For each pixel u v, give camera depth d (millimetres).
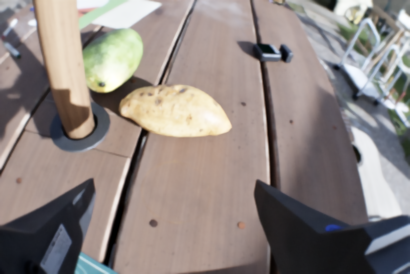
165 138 256
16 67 284
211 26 441
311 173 262
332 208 236
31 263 54
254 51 401
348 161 286
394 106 1912
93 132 251
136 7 449
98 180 211
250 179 244
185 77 326
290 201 99
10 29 345
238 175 244
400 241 51
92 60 233
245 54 395
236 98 317
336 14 3597
